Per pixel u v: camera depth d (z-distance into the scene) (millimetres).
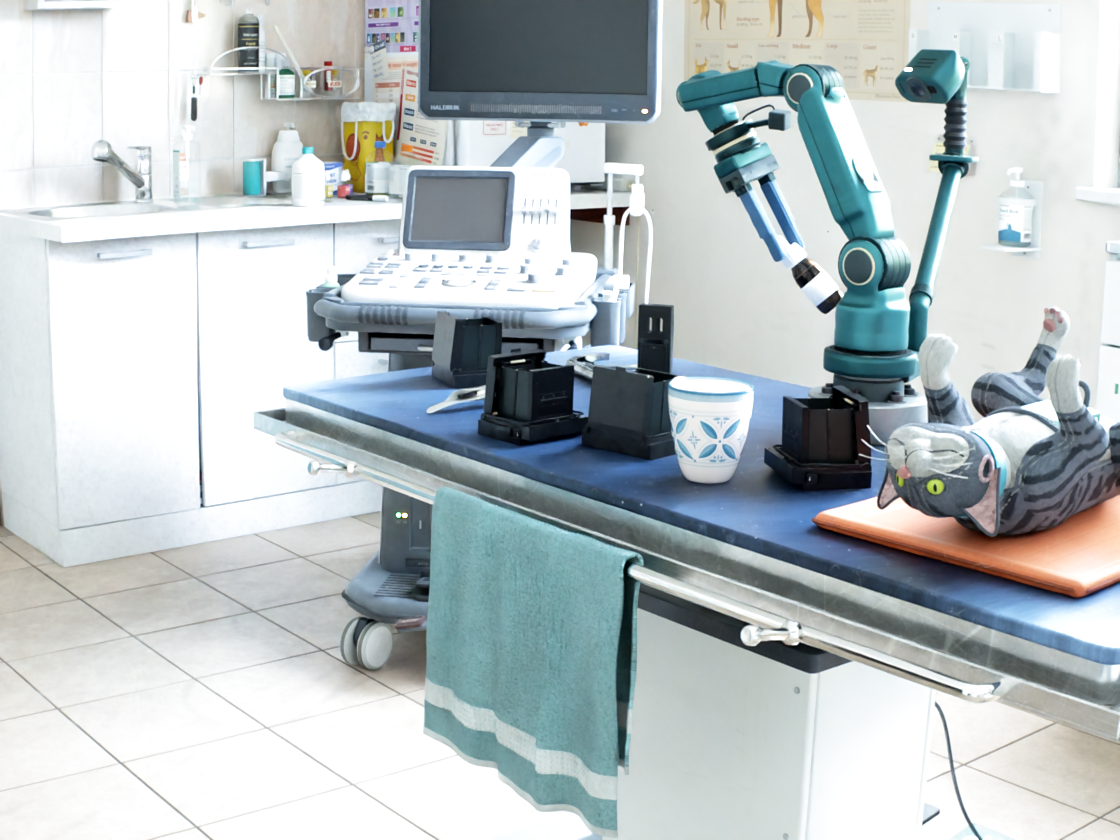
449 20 3442
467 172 3311
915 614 1359
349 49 4583
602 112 3408
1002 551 1403
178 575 3812
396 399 2102
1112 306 2855
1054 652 1246
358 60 4609
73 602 3591
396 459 1976
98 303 3775
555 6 3386
